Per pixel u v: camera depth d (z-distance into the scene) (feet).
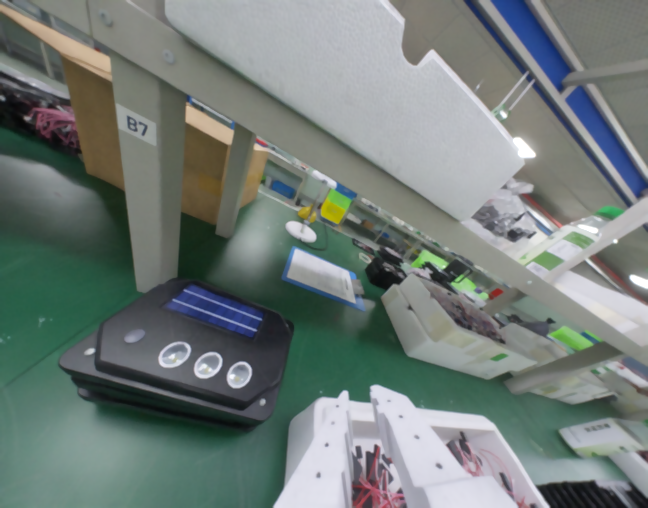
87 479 0.493
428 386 1.421
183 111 0.606
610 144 3.244
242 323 0.674
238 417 0.508
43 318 0.695
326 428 0.225
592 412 2.678
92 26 0.410
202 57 0.442
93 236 1.064
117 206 1.345
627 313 1.627
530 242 17.933
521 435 1.494
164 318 0.562
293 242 2.319
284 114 0.510
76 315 0.750
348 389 1.073
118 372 0.437
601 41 4.783
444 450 0.173
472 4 2.300
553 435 1.718
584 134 3.074
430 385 1.442
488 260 0.832
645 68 1.981
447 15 6.294
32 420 0.522
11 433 0.493
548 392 2.193
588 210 12.198
